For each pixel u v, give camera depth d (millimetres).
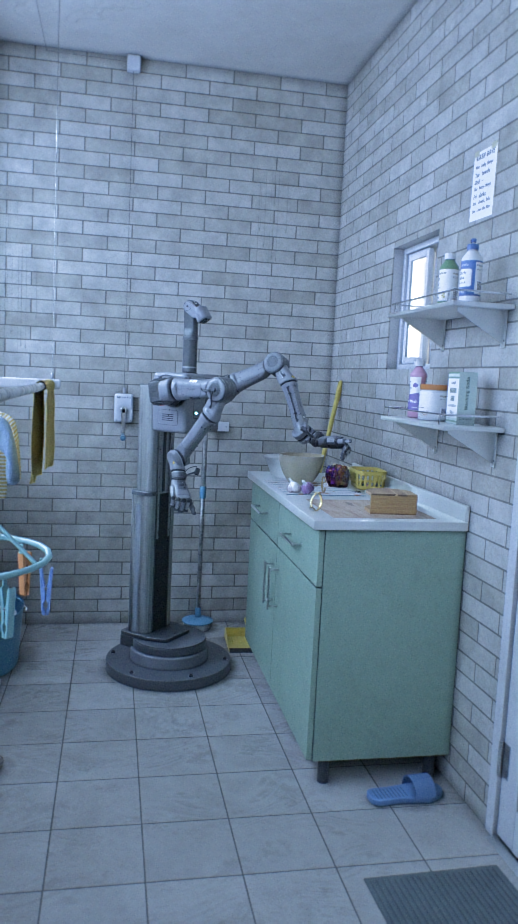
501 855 2066
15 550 3684
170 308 3692
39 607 3737
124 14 3108
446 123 2595
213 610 3908
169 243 3656
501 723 2118
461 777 2353
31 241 3536
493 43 2282
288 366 3201
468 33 2449
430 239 2812
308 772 2455
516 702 2066
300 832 2127
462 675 2365
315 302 3826
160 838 2068
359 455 3404
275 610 2831
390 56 3155
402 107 3004
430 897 1877
